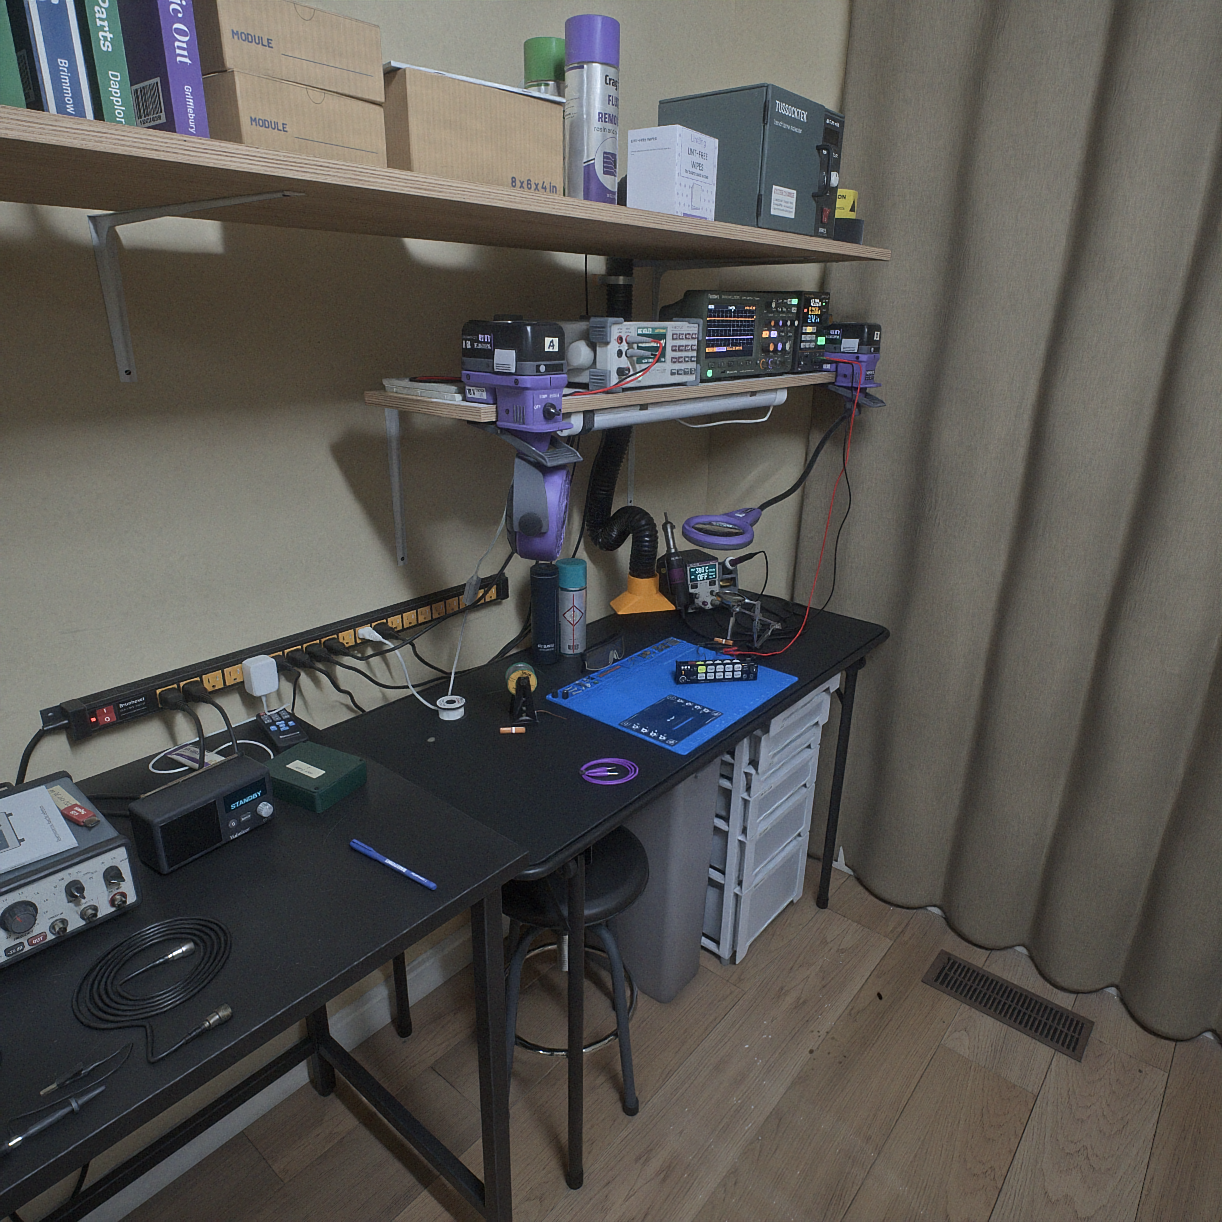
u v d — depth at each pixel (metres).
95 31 0.588
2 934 0.808
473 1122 1.539
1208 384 1.415
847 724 1.925
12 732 1.087
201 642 1.256
